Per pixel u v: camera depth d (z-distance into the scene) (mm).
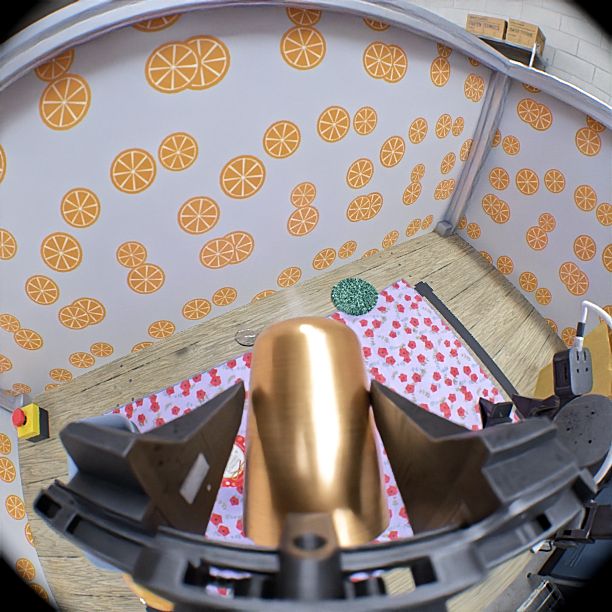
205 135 258
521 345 464
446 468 53
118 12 80
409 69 288
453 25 199
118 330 394
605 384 185
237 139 283
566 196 348
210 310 493
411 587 193
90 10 62
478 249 665
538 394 368
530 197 442
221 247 400
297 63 233
